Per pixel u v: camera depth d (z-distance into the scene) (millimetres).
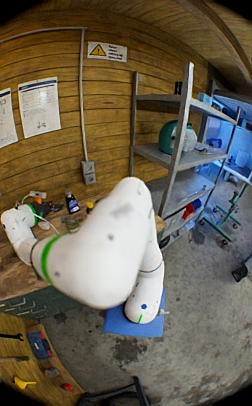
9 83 281
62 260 158
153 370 501
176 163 659
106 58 456
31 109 451
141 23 296
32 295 483
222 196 2640
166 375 428
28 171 641
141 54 509
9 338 290
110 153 907
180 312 999
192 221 1865
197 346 651
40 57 278
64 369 340
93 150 823
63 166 766
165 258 1529
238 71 590
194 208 1485
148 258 405
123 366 552
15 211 376
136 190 280
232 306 918
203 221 1891
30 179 675
